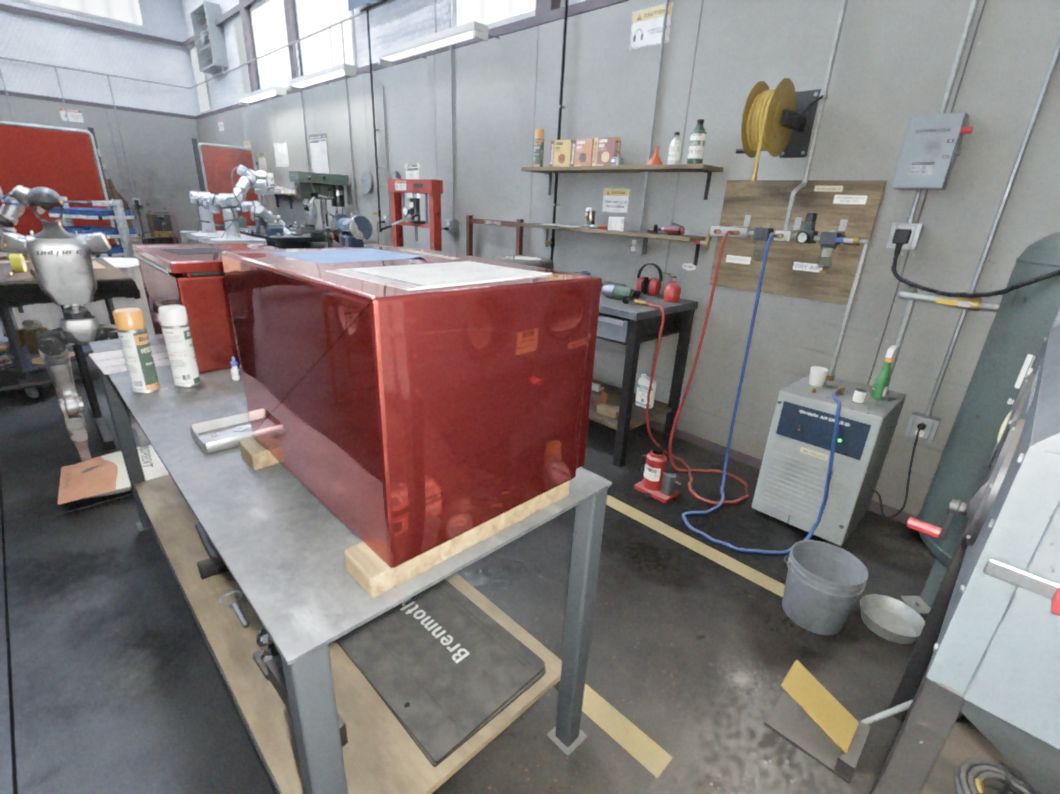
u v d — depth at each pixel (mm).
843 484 2126
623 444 2781
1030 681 530
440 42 3508
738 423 2924
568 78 3210
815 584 1703
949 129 1941
